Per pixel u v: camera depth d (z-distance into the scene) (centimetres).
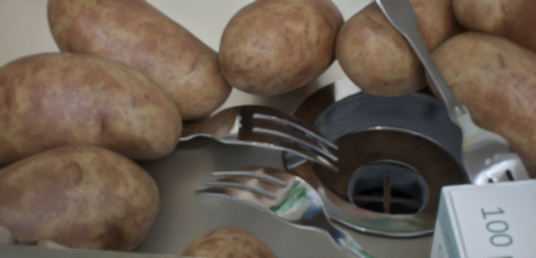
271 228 71.8
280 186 73.6
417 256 70.8
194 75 73.4
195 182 73.7
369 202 78.2
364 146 79.4
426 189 77.8
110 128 69.8
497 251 38.0
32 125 70.1
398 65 71.7
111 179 67.2
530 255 38.0
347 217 72.1
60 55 71.6
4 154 71.1
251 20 70.7
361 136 79.7
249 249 64.6
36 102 70.1
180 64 73.4
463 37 71.7
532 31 73.0
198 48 74.2
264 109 75.2
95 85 70.0
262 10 71.0
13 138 70.5
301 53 71.0
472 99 70.4
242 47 70.2
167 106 70.9
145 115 69.9
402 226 71.8
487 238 38.3
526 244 38.2
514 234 38.4
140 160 74.6
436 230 40.5
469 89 70.3
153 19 74.6
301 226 69.4
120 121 69.6
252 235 65.8
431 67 70.9
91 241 66.8
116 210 66.9
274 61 70.3
